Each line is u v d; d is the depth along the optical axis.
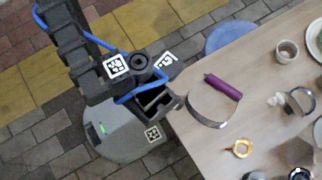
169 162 1.780
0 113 1.903
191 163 1.775
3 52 2.025
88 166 1.791
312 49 1.112
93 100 0.571
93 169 1.785
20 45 2.030
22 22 2.081
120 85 0.572
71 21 0.598
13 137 1.855
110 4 2.093
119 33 2.029
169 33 2.017
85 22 1.113
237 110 1.075
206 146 1.044
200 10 2.052
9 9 2.117
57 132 1.856
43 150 1.824
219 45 1.478
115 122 1.692
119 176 1.768
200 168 1.024
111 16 2.063
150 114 0.612
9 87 1.947
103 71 1.459
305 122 1.054
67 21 0.597
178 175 1.759
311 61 1.117
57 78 1.955
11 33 2.060
